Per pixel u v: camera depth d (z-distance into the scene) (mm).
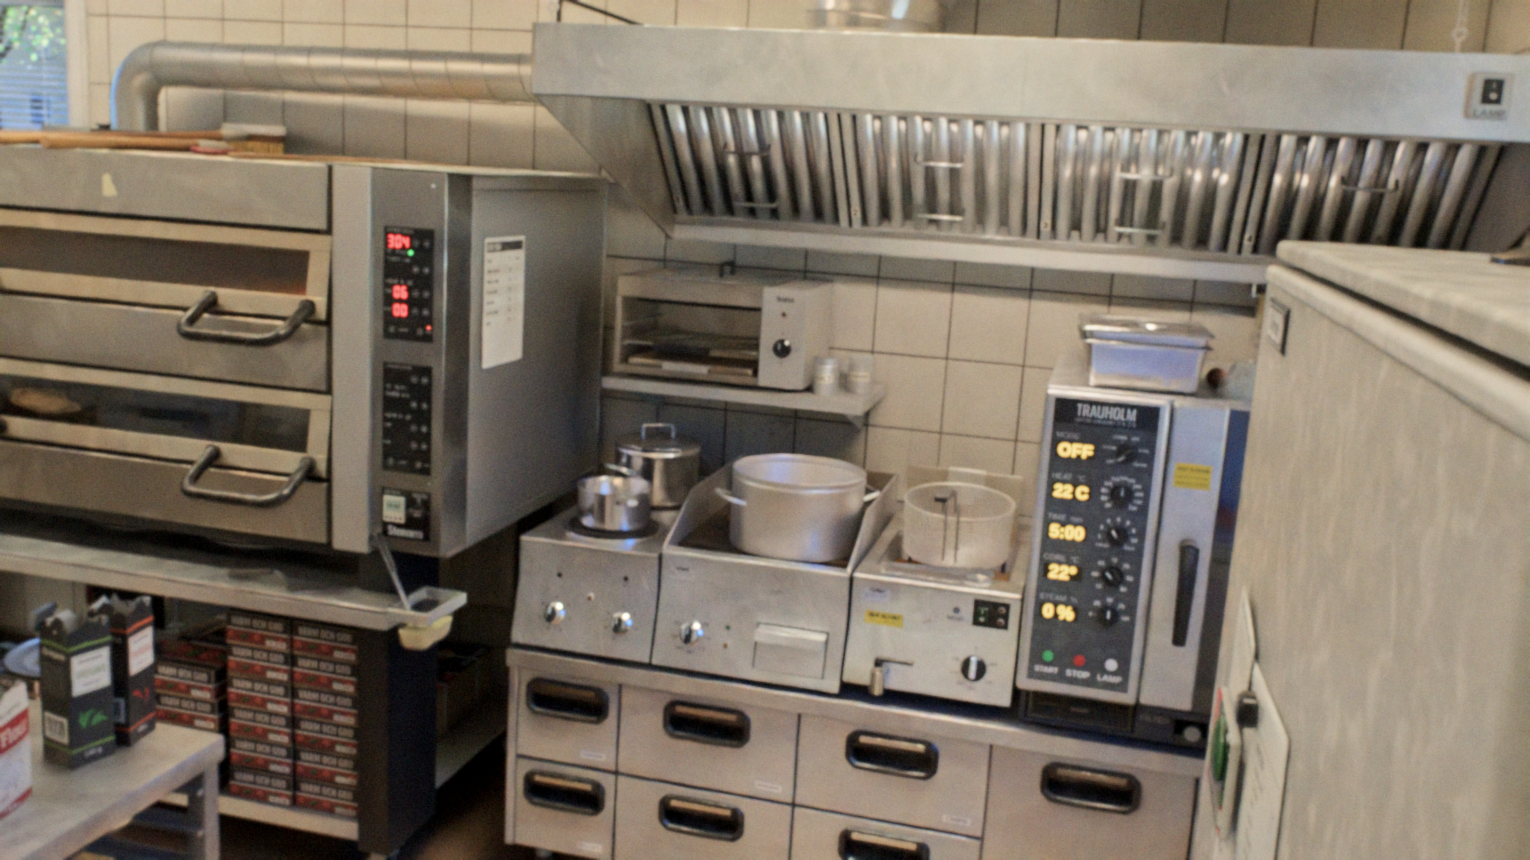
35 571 3105
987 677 2901
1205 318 3370
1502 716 300
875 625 2973
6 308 3108
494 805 3663
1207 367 3204
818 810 3057
